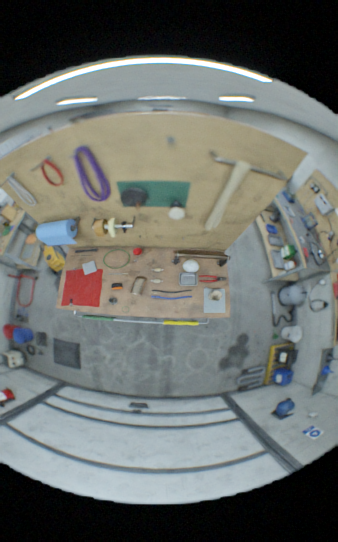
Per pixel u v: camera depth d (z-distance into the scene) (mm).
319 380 679
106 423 800
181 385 1554
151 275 1067
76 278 1069
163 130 243
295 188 1363
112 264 1097
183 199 590
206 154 329
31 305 1890
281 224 2003
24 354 1604
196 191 533
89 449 353
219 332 1765
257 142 217
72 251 1141
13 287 1874
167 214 721
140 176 463
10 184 322
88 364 1648
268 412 724
